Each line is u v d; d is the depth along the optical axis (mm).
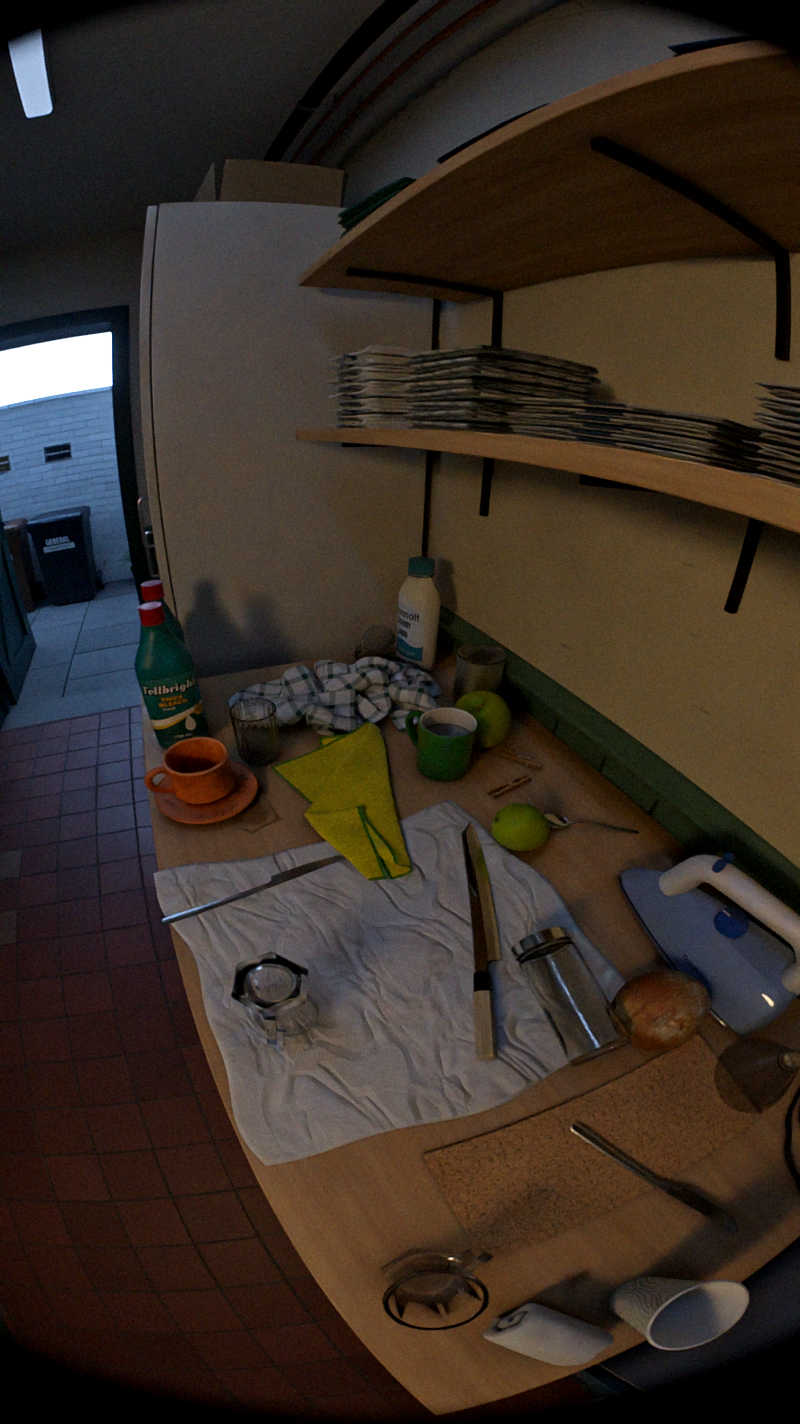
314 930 505
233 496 839
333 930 506
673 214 227
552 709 795
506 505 805
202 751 681
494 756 788
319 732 818
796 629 415
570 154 165
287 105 430
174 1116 801
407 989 442
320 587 1018
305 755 778
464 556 968
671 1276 112
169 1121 785
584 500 643
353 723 826
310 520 925
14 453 3196
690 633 548
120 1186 576
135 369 1533
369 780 721
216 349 660
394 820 651
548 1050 372
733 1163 216
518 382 444
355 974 457
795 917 343
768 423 194
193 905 521
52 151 392
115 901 1401
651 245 312
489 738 761
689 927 434
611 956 467
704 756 564
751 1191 178
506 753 780
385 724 860
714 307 337
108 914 1351
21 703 2414
